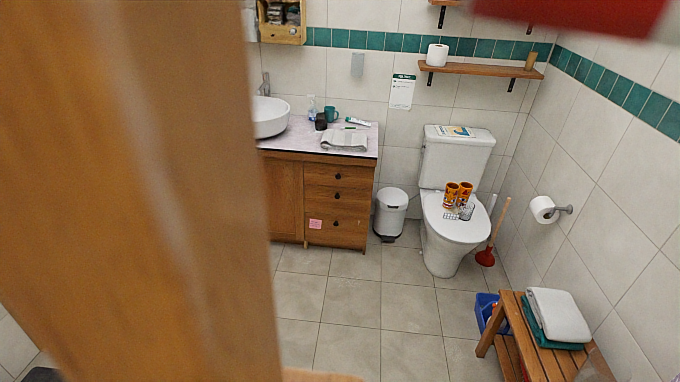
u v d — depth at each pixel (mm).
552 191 1774
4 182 57
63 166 54
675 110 1107
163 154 54
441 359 1725
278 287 2051
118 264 66
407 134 2267
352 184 1970
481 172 2149
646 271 1160
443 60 1861
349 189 1991
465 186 2001
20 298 76
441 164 2142
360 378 201
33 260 68
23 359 1583
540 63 1946
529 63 1861
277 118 1851
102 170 53
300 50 2031
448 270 2116
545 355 1276
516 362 1562
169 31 52
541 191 1882
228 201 82
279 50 2043
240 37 80
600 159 1437
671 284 1065
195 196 65
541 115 1958
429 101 2129
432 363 1706
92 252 65
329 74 2095
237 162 85
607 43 1459
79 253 65
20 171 55
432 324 1890
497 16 78
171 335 78
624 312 1237
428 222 1934
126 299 72
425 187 2253
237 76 80
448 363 1710
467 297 2054
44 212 60
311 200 2063
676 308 1042
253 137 96
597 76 1504
